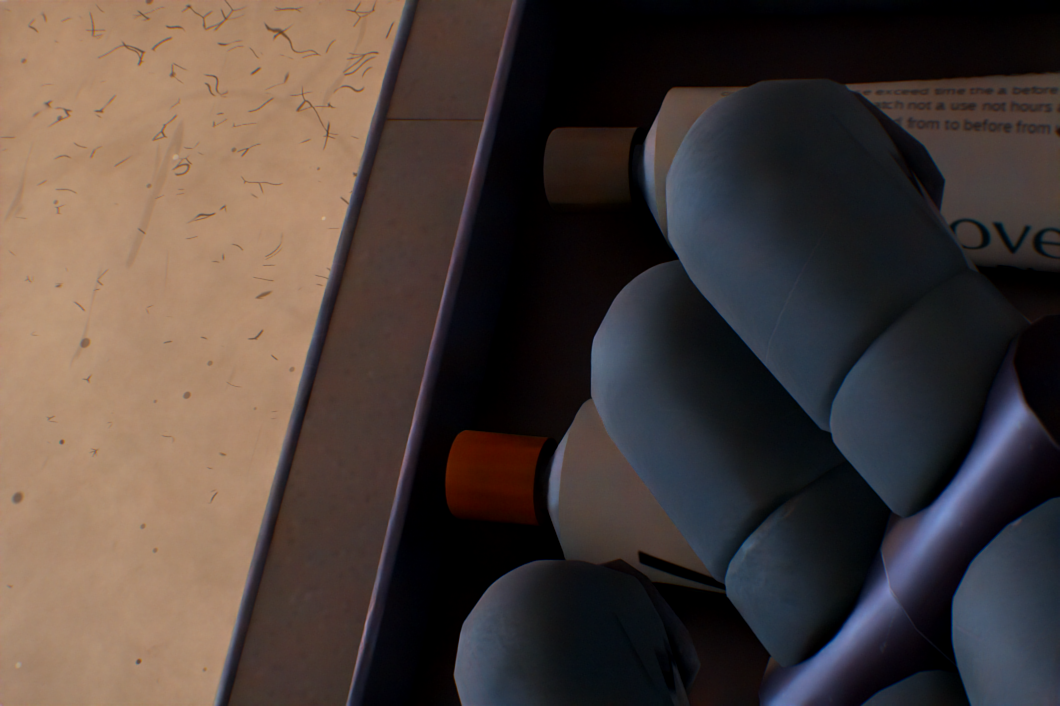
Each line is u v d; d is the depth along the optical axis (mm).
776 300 130
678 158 136
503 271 472
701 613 430
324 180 1668
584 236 472
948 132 428
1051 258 425
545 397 460
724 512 146
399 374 477
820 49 472
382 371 479
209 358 1638
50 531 1624
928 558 126
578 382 459
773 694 147
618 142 450
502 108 469
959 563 124
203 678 1535
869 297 127
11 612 1607
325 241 1646
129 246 1703
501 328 470
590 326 463
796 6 474
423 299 483
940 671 137
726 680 423
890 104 433
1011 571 118
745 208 131
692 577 416
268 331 1631
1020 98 430
